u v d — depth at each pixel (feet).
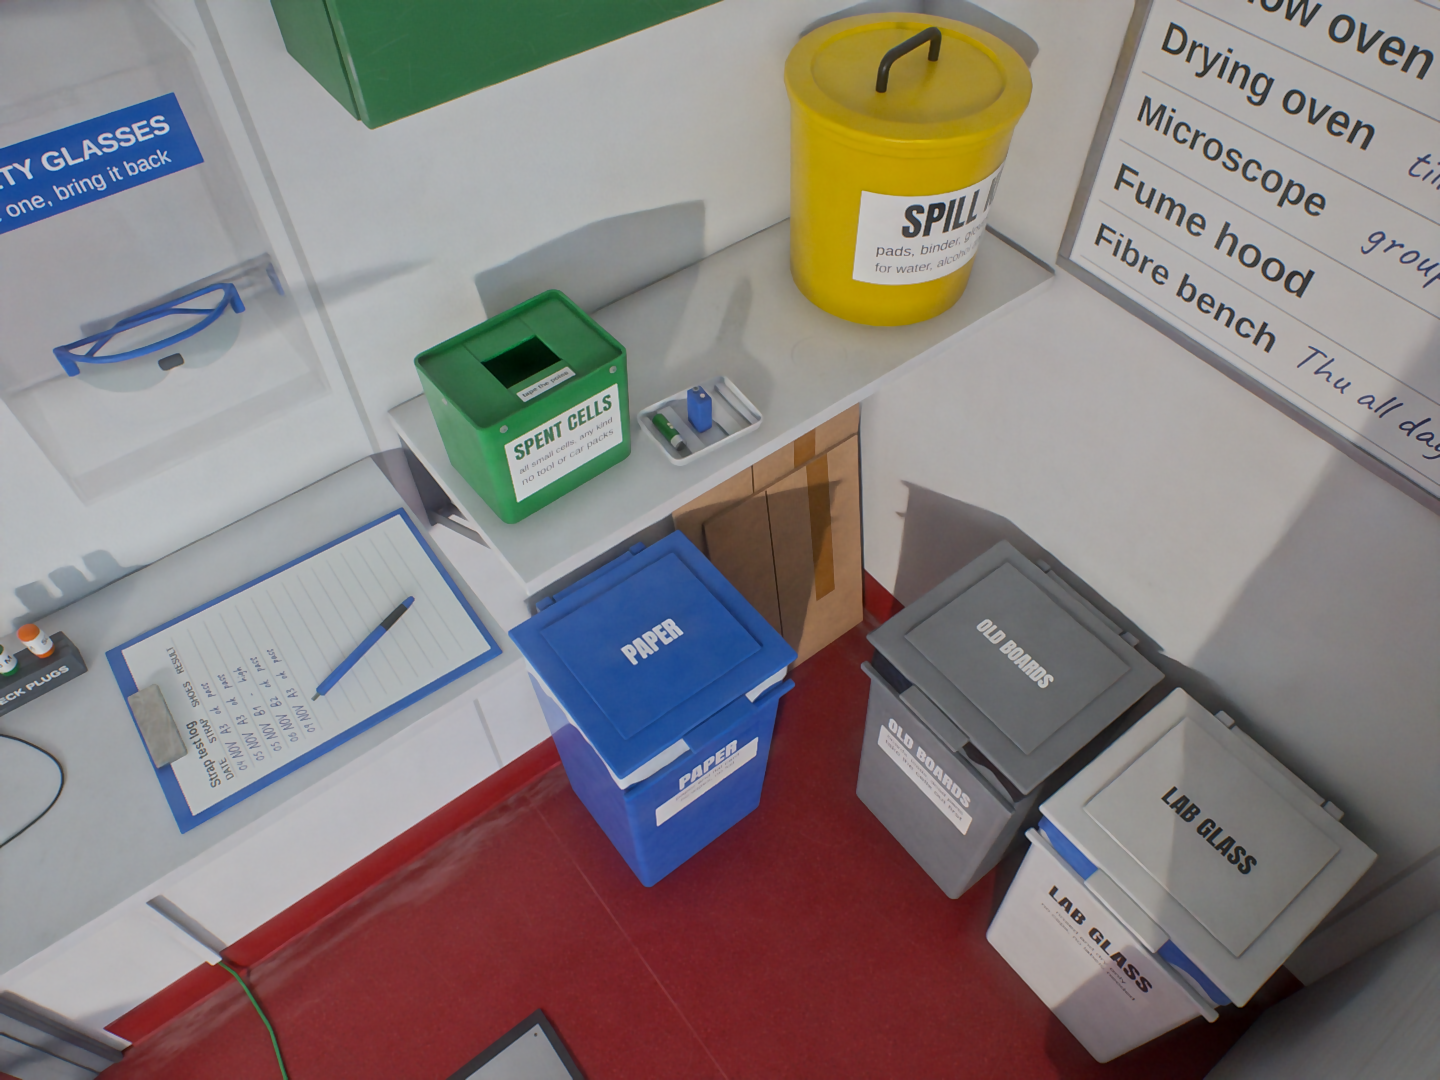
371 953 5.804
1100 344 4.351
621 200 3.865
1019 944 5.503
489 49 2.607
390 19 2.405
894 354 4.001
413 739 5.331
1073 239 4.116
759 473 5.682
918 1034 5.569
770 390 3.878
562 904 5.976
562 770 6.478
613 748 4.580
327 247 3.232
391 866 6.031
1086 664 4.837
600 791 5.381
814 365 3.961
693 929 5.895
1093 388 4.508
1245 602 4.419
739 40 3.728
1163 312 3.957
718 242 4.351
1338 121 3.106
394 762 5.358
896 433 5.899
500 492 3.321
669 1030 5.573
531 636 4.929
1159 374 4.180
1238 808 4.413
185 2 2.560
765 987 5.709
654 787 4.935
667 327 4.087
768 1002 5.662
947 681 4.796
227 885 5.127
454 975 5.736
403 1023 5.585
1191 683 4.949
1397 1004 3.490
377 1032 5.557
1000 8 3.921
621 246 4.016
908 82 3.607
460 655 3.346
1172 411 4.221
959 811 5.220
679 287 4.235
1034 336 4.638
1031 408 4.889
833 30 3.794
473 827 6.251
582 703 4.714
